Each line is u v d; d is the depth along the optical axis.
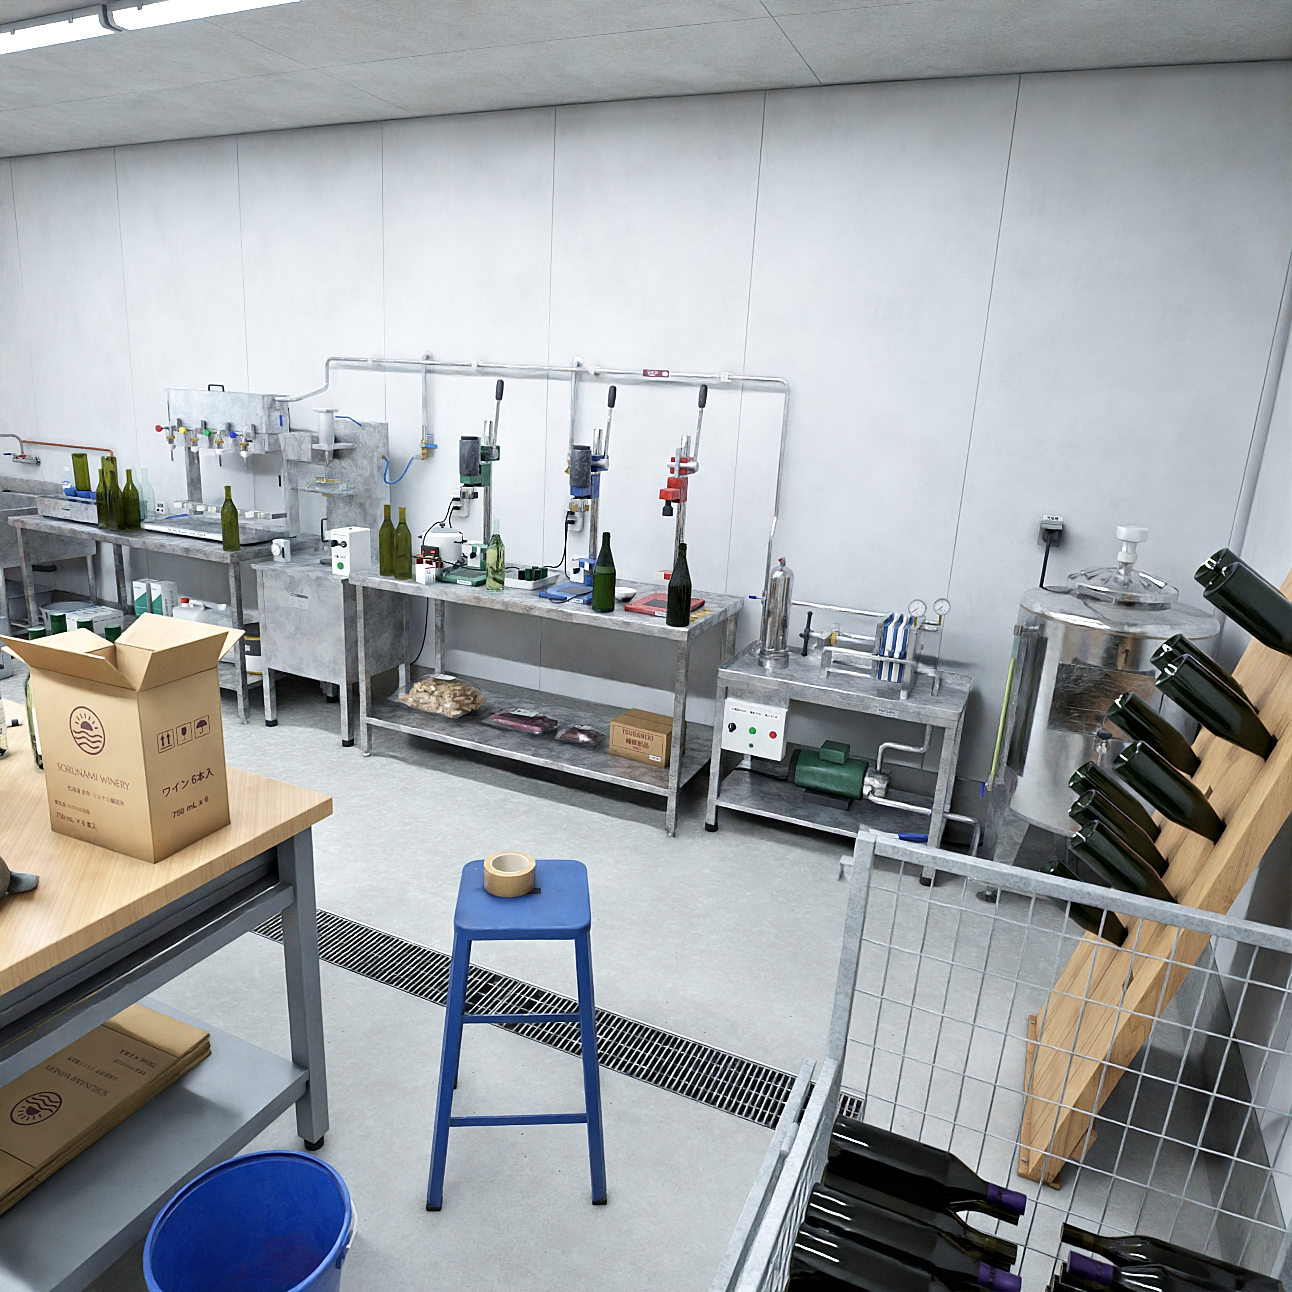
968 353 3.408
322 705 4.846
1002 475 3.456
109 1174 1.681
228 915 1.744
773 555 3.902
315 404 4.734
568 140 3.855
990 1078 2.410
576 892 1.958
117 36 3.231
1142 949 2.012
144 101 4.041
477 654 4.667
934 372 3.472
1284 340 2.995
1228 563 1.890
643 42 3.077
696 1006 2.638
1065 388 3.301
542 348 4.127
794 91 3.446
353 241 4.413
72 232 5.189
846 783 3.594
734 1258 1.232
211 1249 1.609
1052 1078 2.236
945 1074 2.417
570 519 4.172
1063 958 2.964
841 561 3.787
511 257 4.088
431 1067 2.340
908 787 3.880
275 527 4.720
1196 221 3.021
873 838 1.498
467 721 4.175
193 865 1.584
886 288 3.474
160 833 1.582
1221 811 1.905
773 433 3.782
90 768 1.583
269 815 1.780
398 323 4.413
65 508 4.829
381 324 4.454
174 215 4.843
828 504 3.755
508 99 3.792
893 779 3.899
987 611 3.592
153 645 1.708
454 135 4.066
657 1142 2.146
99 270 5.166
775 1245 1.258
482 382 4.295
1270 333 3.007
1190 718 2.877
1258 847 1.733
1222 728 1.797
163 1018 2.038
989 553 3.540
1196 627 2.779
